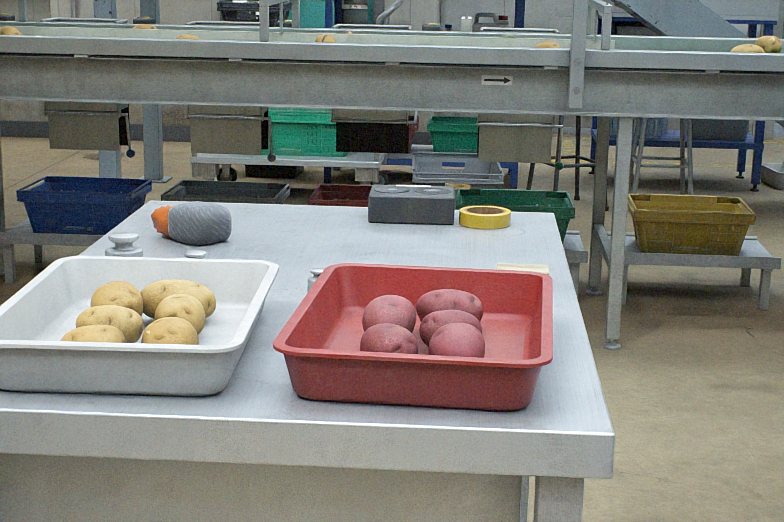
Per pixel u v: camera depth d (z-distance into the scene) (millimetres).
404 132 4631
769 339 4033
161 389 1105
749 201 6270
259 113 4505
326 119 5874
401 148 4645
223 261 1376
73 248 5046
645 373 3689
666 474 2980
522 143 4490
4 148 7411
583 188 6525
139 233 1729
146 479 1145
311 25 11119
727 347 3947
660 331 4095
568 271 1571
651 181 6761
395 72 3791
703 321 4215
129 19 7627
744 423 3313
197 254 1423
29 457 1147
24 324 1219
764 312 4334
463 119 6791
